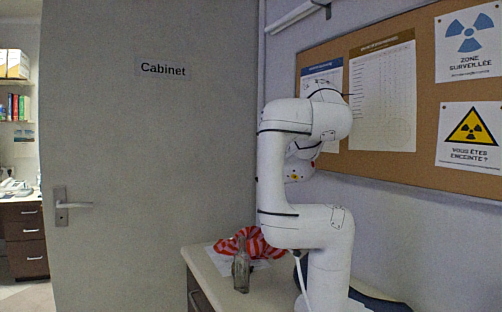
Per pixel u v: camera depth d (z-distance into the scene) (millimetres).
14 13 2255
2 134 2391
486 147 474
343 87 806
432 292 579
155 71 1055
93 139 968
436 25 547
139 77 1030
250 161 1306
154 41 1045
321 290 474
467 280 510
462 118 513
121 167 1025
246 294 702
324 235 457
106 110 982
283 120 466
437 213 576
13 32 2343
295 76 1012
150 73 1046
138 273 1084
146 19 1022
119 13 971
